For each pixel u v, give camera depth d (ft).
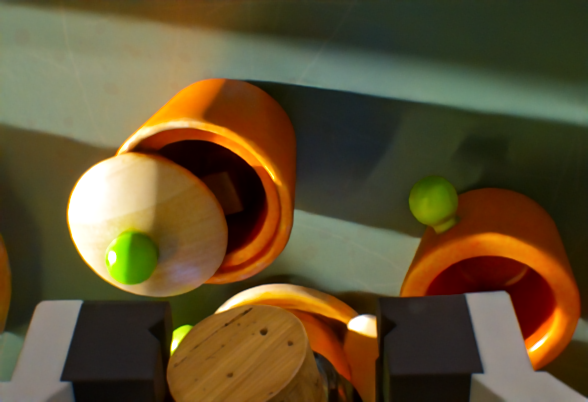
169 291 1.122
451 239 1.088
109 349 0.372
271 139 1.084
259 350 0.365
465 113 1.150
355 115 1.175
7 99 1.240
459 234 1.089
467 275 1.222
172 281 1.102
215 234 1.083
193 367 0.369
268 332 0.371
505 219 1.106
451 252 1.089
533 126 1.144
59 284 1.370
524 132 1.150
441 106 1.151
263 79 1.171
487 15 1.089
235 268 1.132
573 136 1.142
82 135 1.248
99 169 1.073
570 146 1.149
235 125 1.055
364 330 1.261
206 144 1.172
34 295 1.388
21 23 1.185
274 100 1.169
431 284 1.133
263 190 1.141
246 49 1.156
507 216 1.114
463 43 1.110
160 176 1.058
